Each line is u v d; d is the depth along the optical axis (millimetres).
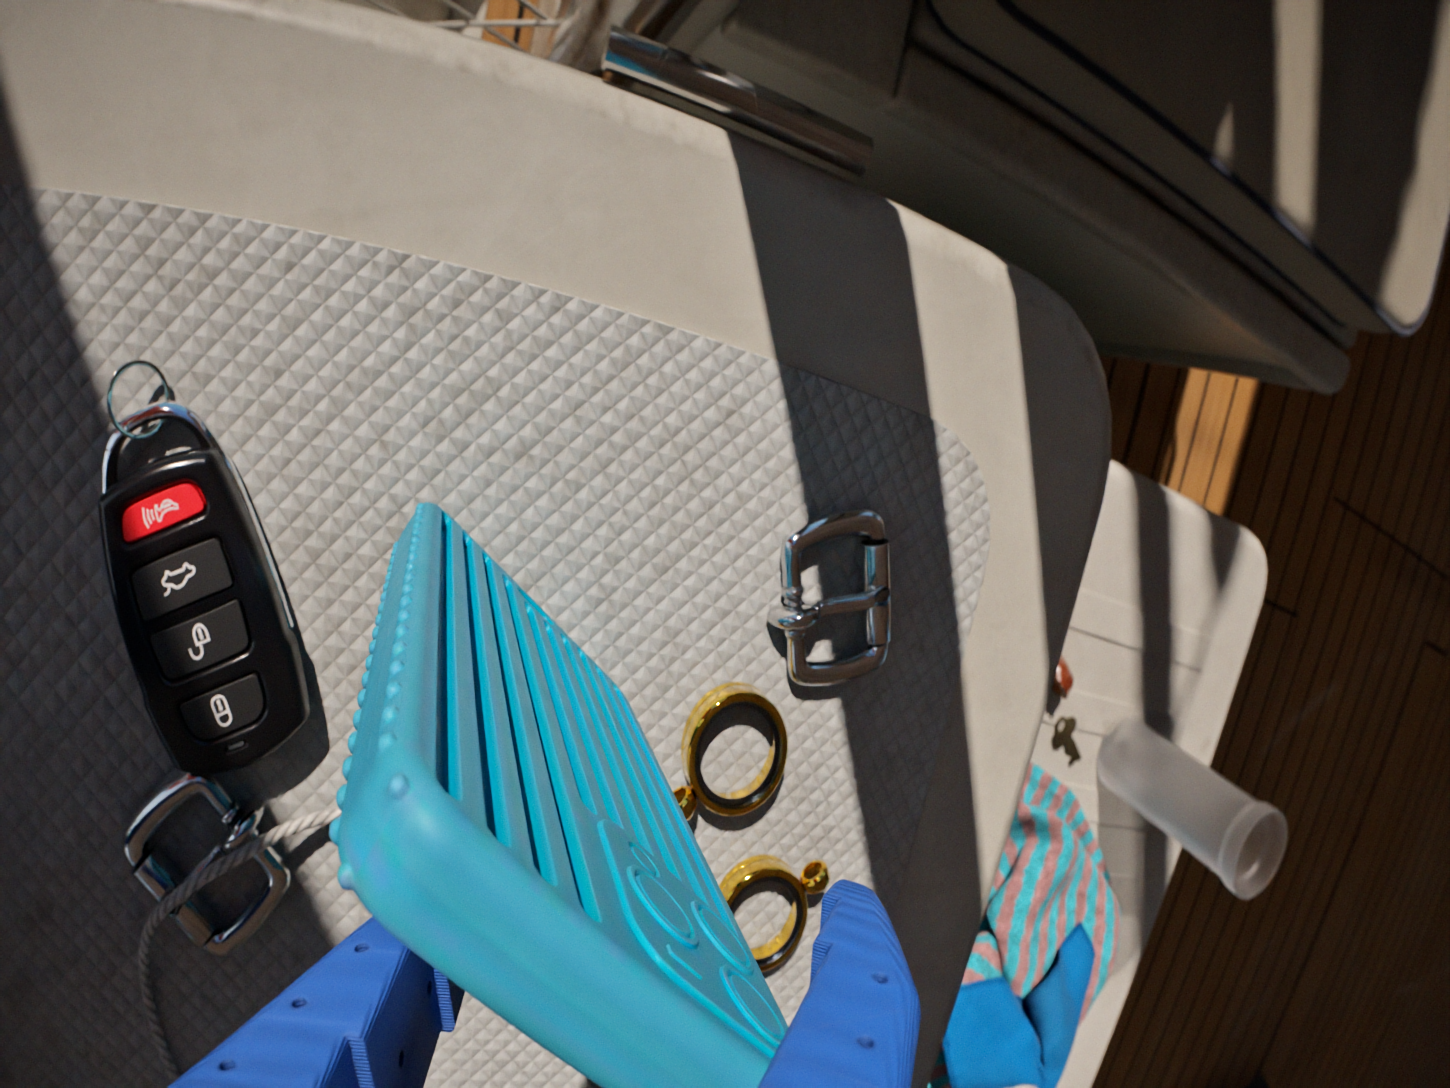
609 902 94
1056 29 342
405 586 123
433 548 148
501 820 87
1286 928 1480
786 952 262
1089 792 655
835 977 91
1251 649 1181
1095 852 675
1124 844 693
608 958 85
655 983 89
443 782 86
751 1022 102
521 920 79
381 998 84
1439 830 1603
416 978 94
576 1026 85
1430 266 465
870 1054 81
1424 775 1500
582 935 83
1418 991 1839
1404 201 435
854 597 226
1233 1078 1602
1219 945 1412
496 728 104
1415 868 1613
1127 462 989
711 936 115
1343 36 376
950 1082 619
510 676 133
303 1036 78
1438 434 1178
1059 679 577
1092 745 640
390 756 77
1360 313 482
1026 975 628
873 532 223
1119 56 354
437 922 77
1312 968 1572
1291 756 1305
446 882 76
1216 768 1243
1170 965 1376
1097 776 654
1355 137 405
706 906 124
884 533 225
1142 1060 1448
